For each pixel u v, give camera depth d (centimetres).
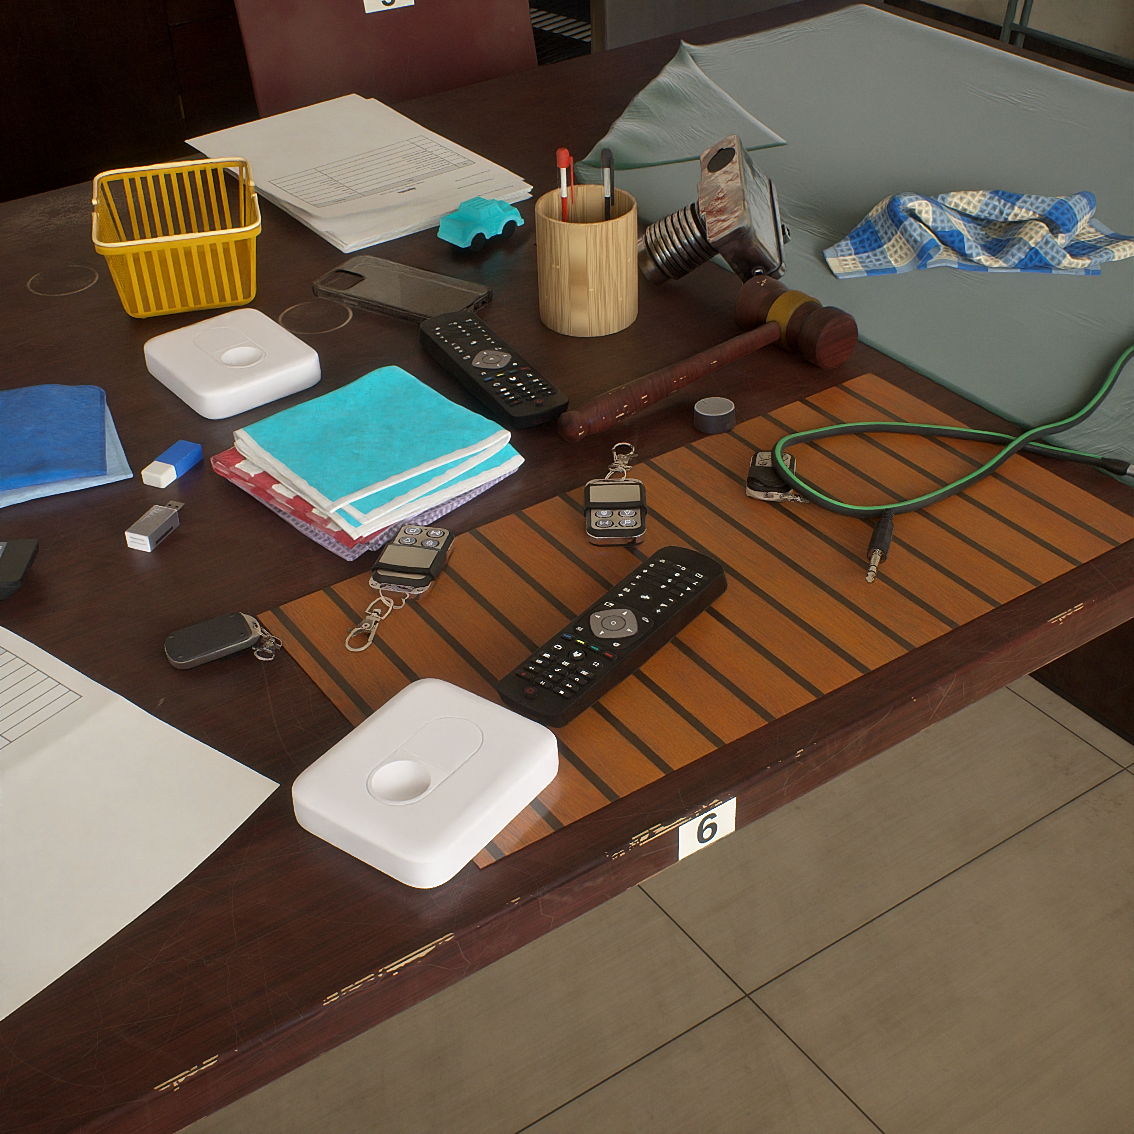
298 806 87.8
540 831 87.9
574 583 106.4
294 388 128.3
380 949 81.6
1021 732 204.9
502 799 87.1
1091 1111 159.3
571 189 131.9
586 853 86.6
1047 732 204.7
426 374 130.6
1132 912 180.1
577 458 119.4
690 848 90.3
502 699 95.0
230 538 112.2
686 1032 168.6
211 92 358.3
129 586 107.9
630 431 122.3
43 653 102.1
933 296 139.0
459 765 88.9
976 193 144.8
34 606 106.4
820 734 93.8
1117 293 138.4
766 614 103.0
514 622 103.2
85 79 341.1
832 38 196.4
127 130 351.5
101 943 82.4
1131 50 374.7
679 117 175.3
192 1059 76.5
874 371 128.7
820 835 191.2
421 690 94.3
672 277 140.2
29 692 98.9
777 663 99.0
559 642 97.8
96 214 138.3
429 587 105.3
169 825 88.9
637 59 192.5
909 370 128.7
